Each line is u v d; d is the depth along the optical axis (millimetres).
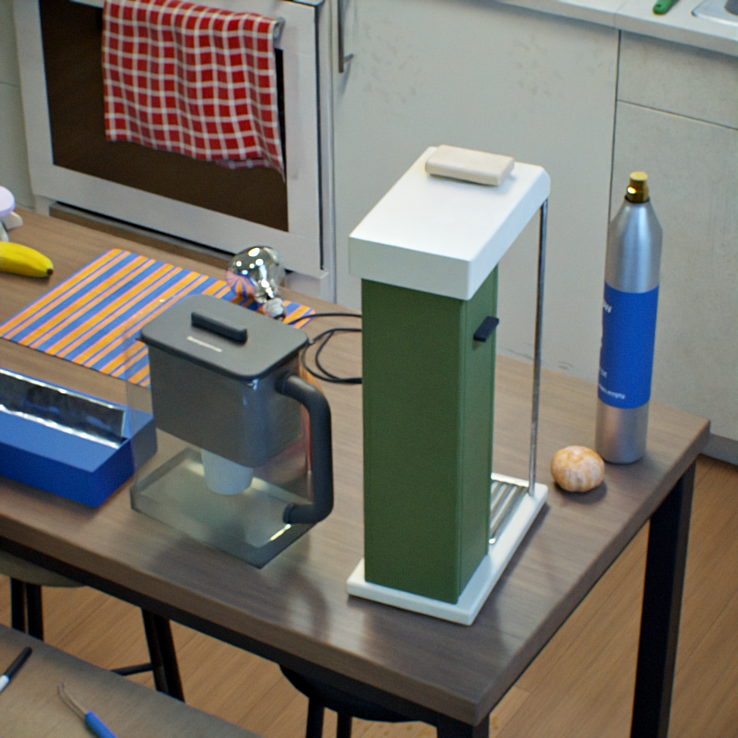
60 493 2253
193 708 2164
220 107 3893
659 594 2484
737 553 3655
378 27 3767
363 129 3901
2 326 2565
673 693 3335
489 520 2102
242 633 2103
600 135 3619
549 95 3637
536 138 3697
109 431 2275
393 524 2032
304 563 2151
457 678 1993
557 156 3691
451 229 1877
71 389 2350
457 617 2053
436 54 3726
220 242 4175
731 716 3285
